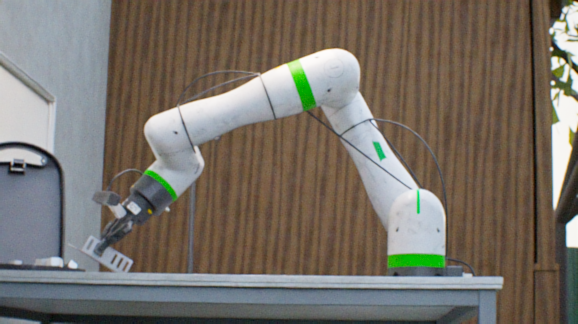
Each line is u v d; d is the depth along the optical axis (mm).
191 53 5773
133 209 2979
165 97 5743
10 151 3559
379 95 5692
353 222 5598
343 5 5775
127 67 5778
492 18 5728
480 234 5559
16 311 3481
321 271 5568
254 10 5793
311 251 5586
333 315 3403
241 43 5769
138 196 2995
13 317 3451
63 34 4864
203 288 2155
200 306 2991
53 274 2170
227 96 2947
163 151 2946
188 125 2921
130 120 5733
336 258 5574
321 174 5643
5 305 3314
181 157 2976
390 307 2858
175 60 5771
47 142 3956
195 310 3246
